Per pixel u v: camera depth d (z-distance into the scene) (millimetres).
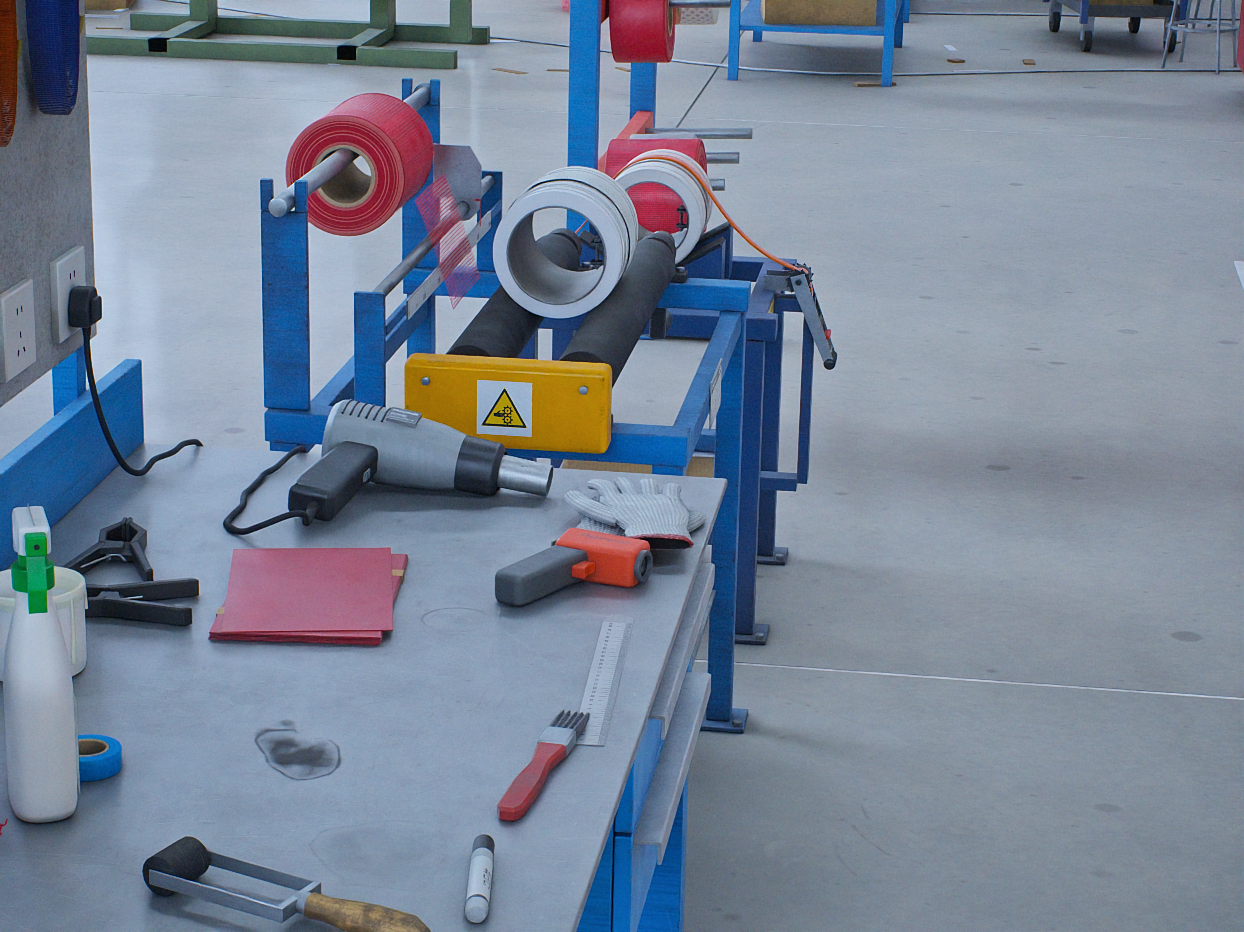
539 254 3921
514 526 2874
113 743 2247
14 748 2120
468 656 2506
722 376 3975
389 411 2976
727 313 4221
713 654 4407
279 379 3495
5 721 2143
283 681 2437
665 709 2572
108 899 2013
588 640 2553
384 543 2812
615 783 2236
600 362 3507
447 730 2336
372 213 3749
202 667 2466
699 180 4830
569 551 2686
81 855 2084
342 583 2663
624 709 2390
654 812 2659
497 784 2229
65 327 2839
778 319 5104
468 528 2864
